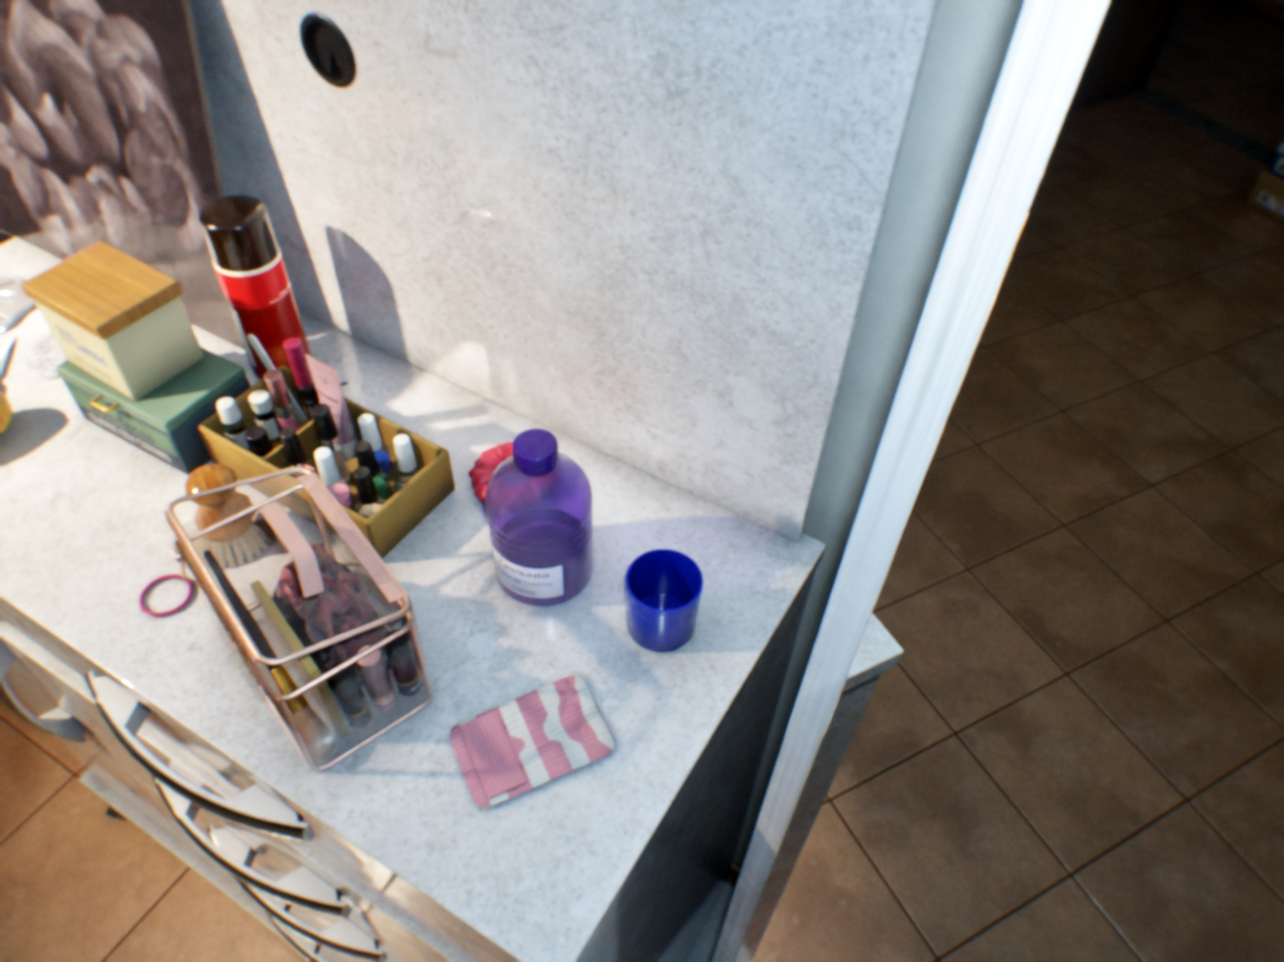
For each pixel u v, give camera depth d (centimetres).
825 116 60.3
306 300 108.3
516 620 82.4
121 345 85.2
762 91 61.5
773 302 72.3
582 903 66.4
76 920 159.3
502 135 76.1
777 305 72.2
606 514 91.0
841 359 72.3
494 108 74.7
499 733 74.3
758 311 73.6
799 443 80.6
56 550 86.1
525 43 69.1
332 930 105.7
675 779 72.8
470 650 80.2
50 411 98.4
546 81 70.3
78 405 95.8
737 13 59.1
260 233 89.3
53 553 85.9
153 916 160.1
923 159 64.2
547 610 83.2
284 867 102.1
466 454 95.9
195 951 156.6
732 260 71.8
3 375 102.0
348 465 93.6
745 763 108.5
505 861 68.2
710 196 69.1
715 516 91.2
